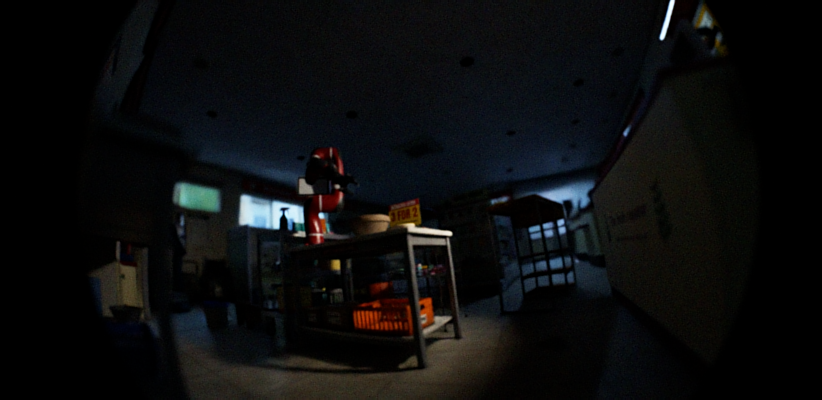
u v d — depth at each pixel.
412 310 1.233
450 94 3.835
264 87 2.980
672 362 0.488
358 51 2.754
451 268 1.721
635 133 0.753
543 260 8.162
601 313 1.348
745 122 0.267
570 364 0.836
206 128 3.448
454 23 2.502
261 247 5.564
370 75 3.204
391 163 6.212
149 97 2.272
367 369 1.179
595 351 0.867
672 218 0.575
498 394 0.761
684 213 0.491
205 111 3.049
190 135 3.478
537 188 8.943
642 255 0.901
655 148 0.616
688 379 0.353
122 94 1.066
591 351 0.883
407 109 4.109
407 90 3.627
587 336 1.070
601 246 3.279
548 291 2.328
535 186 8.982
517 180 9.031
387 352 1.459
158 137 0.368
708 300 0.349
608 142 6.279
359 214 9.226
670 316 0.583
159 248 0.352
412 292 1.253
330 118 4.026
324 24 2.272
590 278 2.704
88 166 0.220
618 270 1.383
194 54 2.032
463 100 4.024
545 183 8.890
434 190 8.968
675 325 0.532
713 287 0.333
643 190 0.800
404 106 4.016
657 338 0.707
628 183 0.971
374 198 9.019
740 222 0.285
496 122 4.827
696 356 0.366
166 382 0.280
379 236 1.392
